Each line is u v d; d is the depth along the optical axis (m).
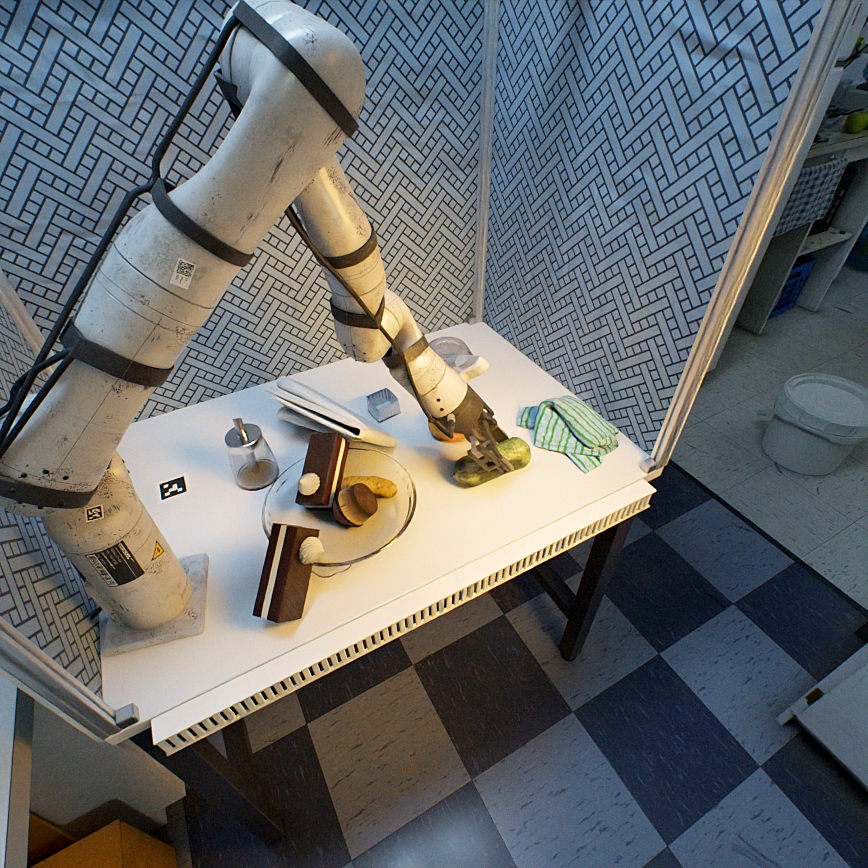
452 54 0.880
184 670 0.634
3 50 0.632
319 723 1.278
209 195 0.388
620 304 0.835
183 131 0.765
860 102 2.364
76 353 0.411
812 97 0.507
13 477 0.445
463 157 1.000
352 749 1.232
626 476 0.856
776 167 0.545
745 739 1.223
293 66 0.356
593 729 1.250
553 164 0.864
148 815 1.071
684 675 1.339
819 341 2.510
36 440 0.437
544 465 0.881
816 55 0.484
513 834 1.101
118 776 0.929
